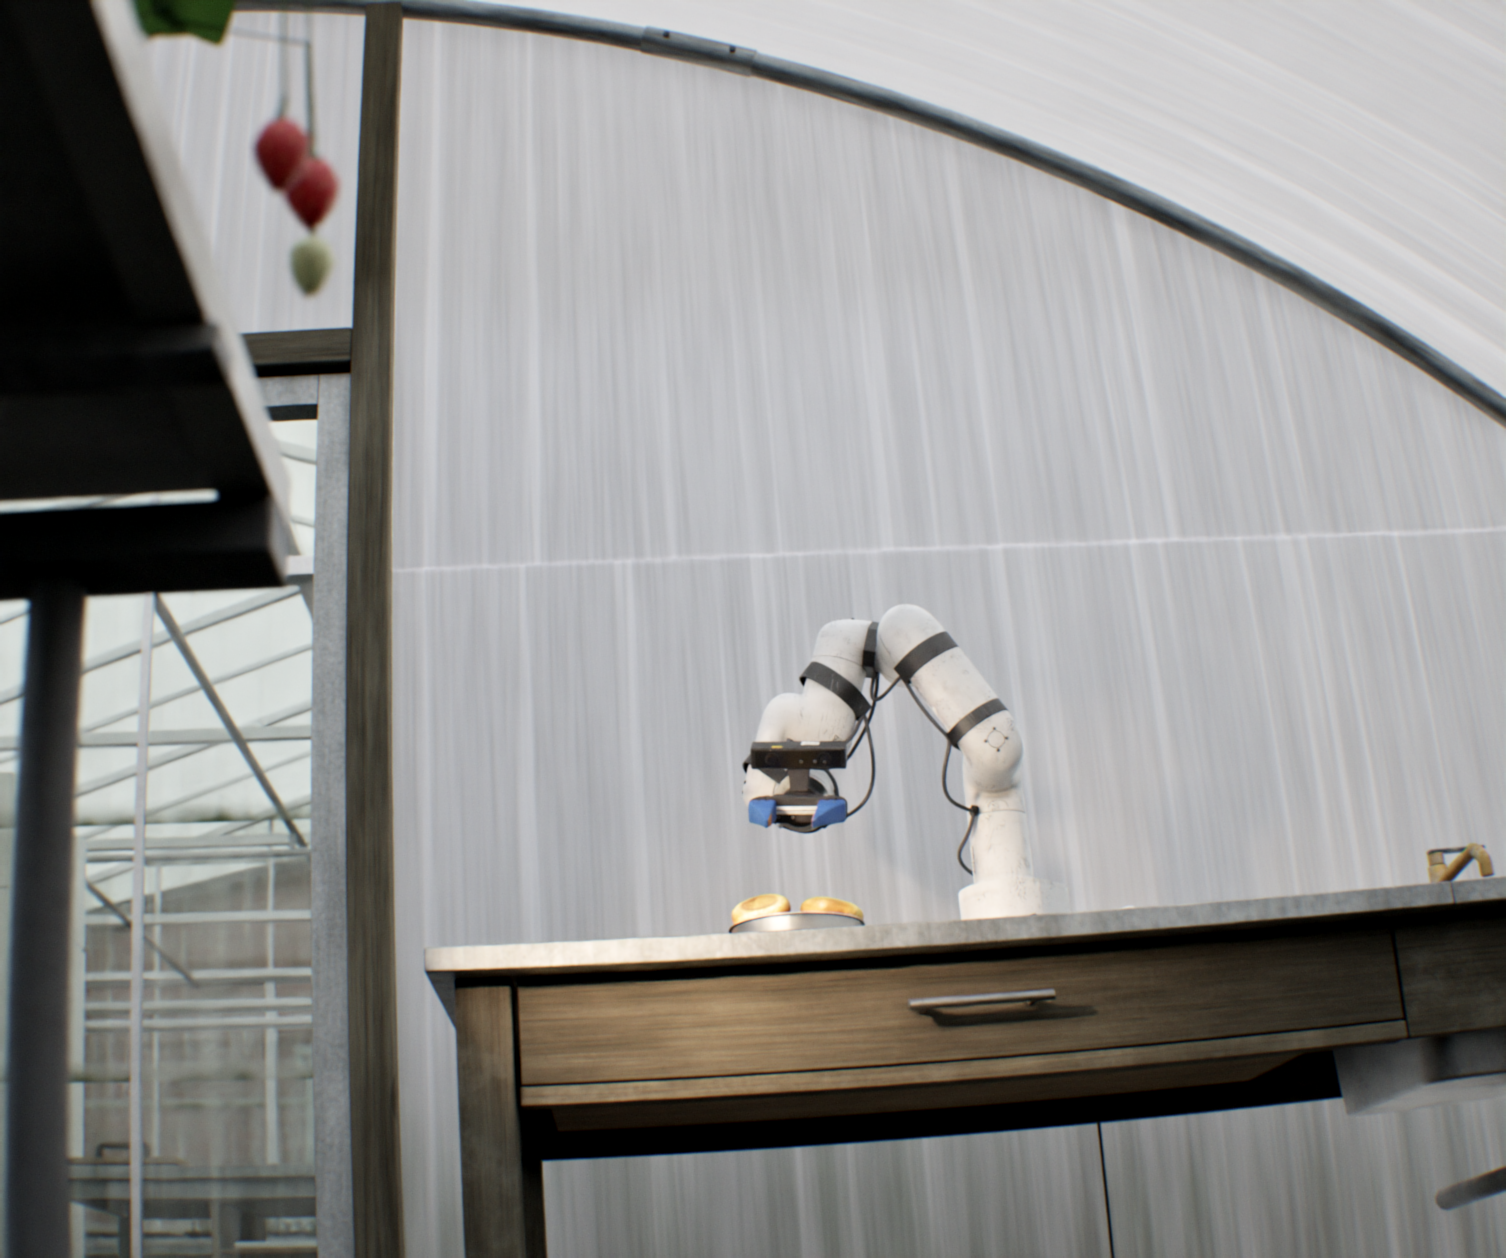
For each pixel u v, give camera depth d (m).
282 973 9.125
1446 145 3.018
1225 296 3.513
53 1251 0.797
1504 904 2.239
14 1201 0.801
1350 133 3.129
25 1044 0.827
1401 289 3.392
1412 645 3.268
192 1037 10.193
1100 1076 2.500
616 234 3.481
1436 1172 2.923
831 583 3.246
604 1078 2.119
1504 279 3.191
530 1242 2.585
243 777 8.868
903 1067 2.144
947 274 3.490
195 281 0.744
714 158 3.557
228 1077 10.125
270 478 0.918
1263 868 3.101
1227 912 2.186
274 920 8.026
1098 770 3.149
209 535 0.915
